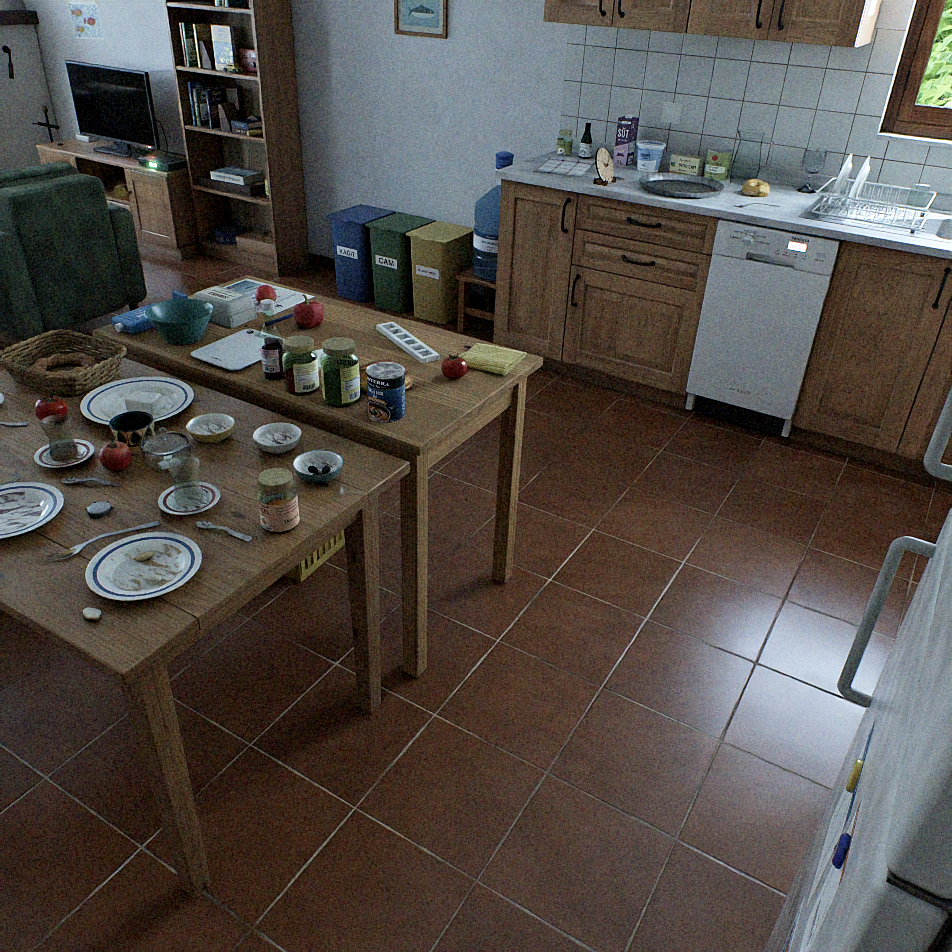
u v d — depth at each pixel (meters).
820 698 2.247
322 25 4.338
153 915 1.676
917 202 3.269
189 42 4.544
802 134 3.393
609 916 1.712
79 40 5.316
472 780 1.980
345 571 2.624
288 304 2.488
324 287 4.798
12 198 3.422
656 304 3.445
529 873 1.785
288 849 1.810
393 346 2.257
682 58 3.502
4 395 1.972
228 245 5.100
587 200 3.392
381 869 1.780
